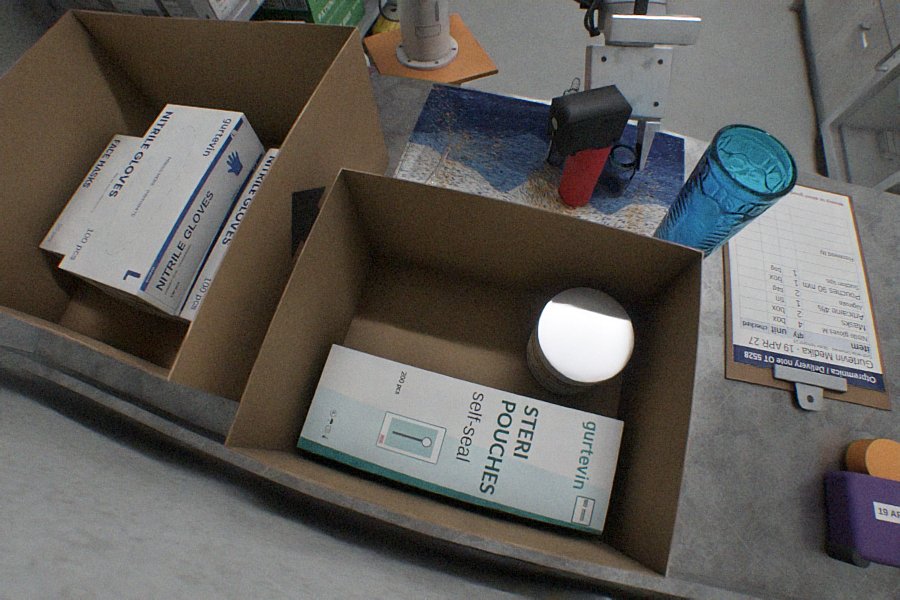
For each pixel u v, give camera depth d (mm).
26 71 400
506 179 552
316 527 344
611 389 450
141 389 470
